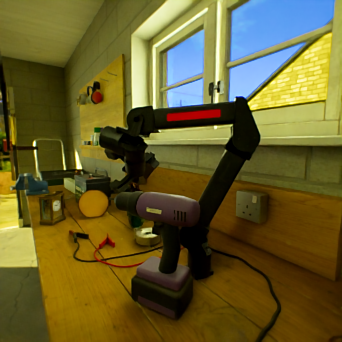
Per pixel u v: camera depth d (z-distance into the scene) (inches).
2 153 462.62
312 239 21.42
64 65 125.06
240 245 27.30
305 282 20.02
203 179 33.70
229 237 29.63
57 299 17.64
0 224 127.12
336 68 25.61
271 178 26.61
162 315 16.06
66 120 133.24
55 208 34.65
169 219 15.31
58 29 85.69
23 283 73.61
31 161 124.32
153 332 14.59
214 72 40.06
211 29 40.00
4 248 98.07
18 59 116.32
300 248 22.42
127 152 20.66
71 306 16.88
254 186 26.40
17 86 117.23
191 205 14.91
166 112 19.47
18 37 92.35
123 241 28.22
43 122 125.96
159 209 15.62
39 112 124.29
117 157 23.86
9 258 89.56
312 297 18.06
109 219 36.42
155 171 45.53
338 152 20.78
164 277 16.03
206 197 19.53
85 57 90.26
